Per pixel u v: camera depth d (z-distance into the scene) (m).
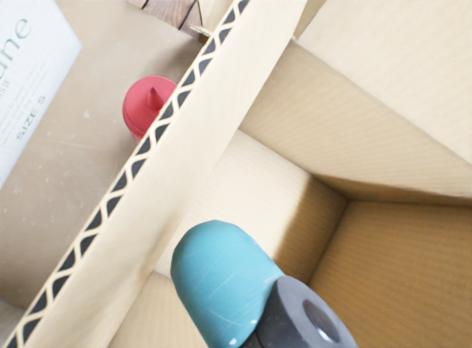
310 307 0.081
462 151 0.197
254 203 0.403
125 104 0.218
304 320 0.074
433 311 0.235
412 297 0.258
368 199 0.387
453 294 0.229
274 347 0.070
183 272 0.087
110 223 0.052
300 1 0.126
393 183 0.298
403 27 0.152
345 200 0.431
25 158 0.355
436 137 0.197
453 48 0.150
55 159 0.362
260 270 0.085
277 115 0.298
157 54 0.397
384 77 0.178
